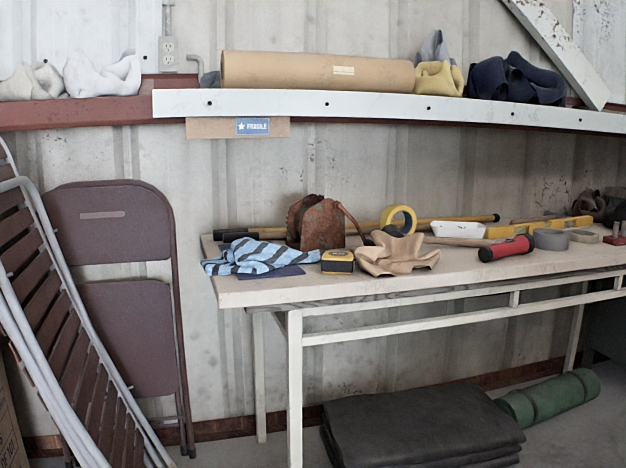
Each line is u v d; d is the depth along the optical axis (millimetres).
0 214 1037
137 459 1262
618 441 1591
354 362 1839
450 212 1813
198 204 1535
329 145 1616
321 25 1527
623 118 1560
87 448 943
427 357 1946
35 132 1361
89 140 1397
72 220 1392
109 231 1428
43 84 1197
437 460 1438
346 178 1665
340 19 1526
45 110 1159
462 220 1680
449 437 1467
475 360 2022
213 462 1564
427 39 1523
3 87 1140
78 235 1401
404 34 1613
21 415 1509
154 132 1444
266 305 1034
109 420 1181
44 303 1058
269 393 1764
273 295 1002
